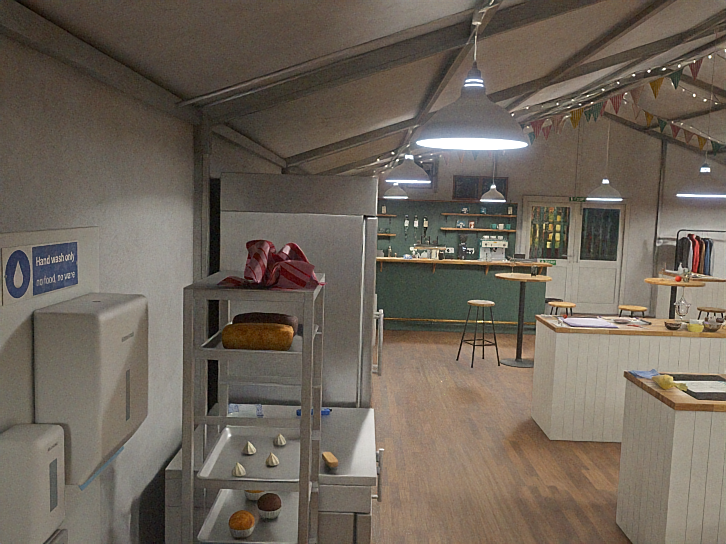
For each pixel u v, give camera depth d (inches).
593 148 464.39
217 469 71.52
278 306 116.22
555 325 208.29
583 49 187.14
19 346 47.20
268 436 82.13
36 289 49.23
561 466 186.87
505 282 384.96
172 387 103.40
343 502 86.99
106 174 73.83
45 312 48.84
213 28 73.08
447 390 261.68
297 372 117.32
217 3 66.03
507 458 191.58
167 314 99.61
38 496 43.22
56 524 45.75
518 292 385.45
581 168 465.75
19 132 55.60
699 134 428.80
